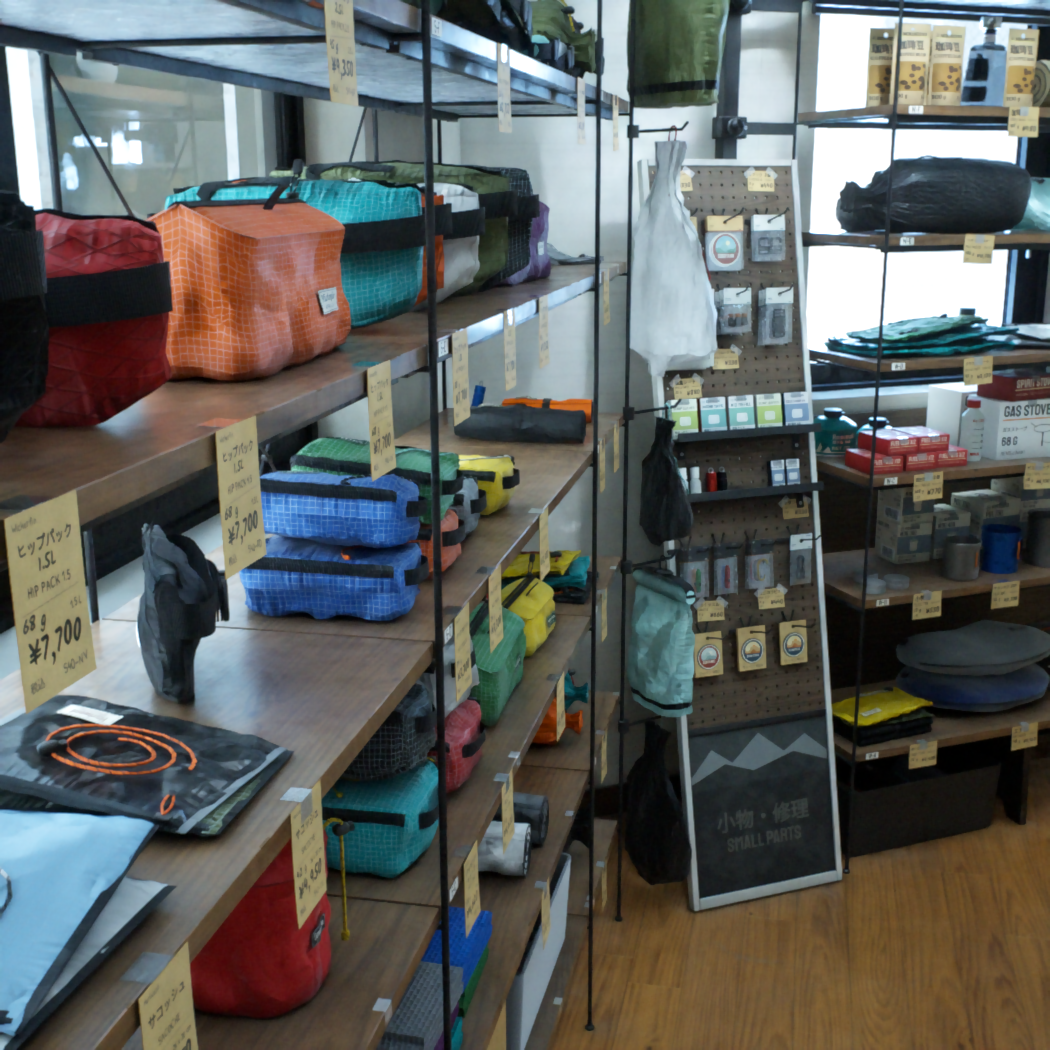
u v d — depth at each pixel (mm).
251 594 1259
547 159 2679
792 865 2758
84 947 702
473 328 1288
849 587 2777
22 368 635
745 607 2699
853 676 3252
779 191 2699
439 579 1182
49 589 572
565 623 2088
